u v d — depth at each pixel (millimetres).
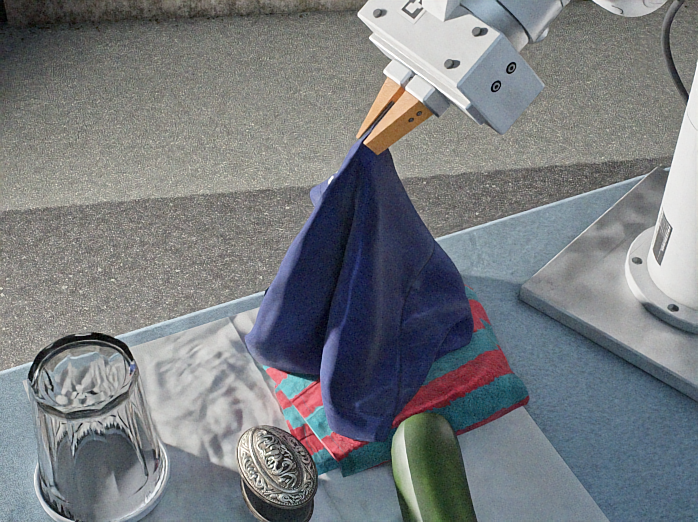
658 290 899
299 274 778
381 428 775
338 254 787
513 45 728
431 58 710
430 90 727
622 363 877
